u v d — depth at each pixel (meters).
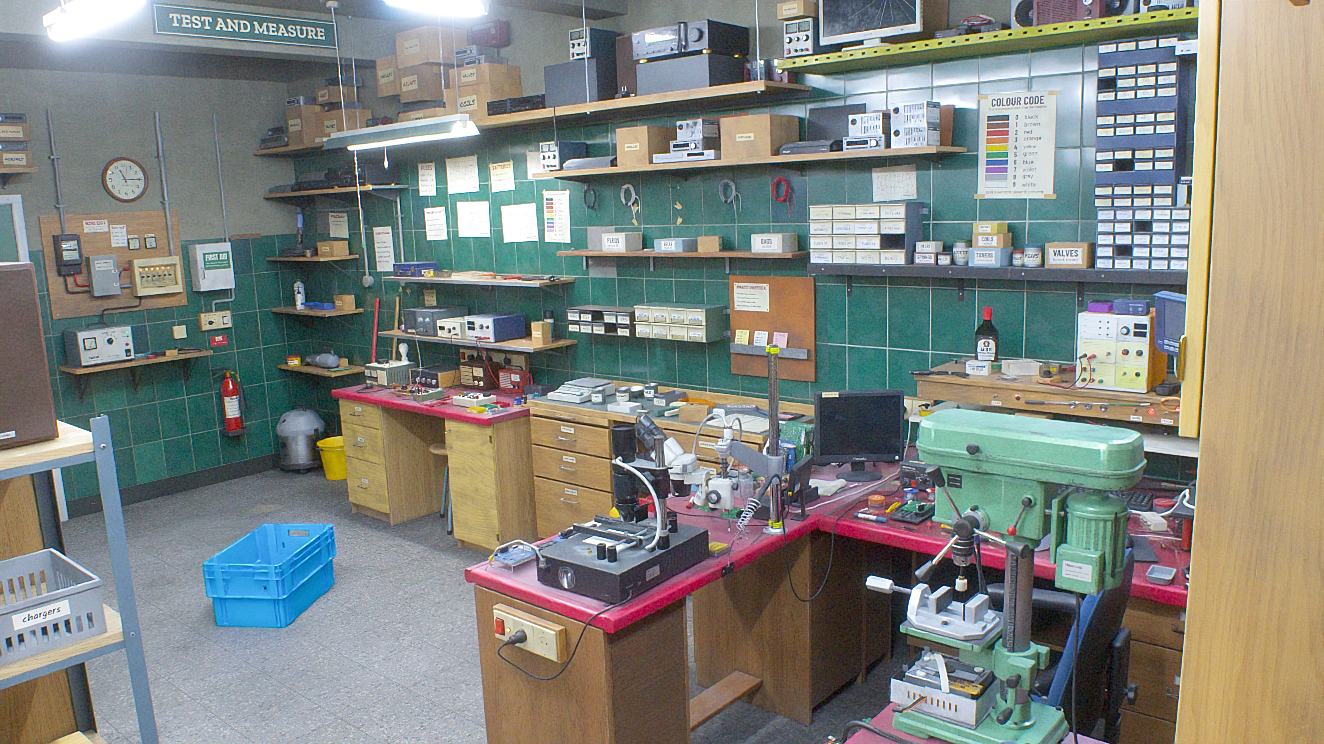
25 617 1.596
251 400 7.078
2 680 1.560
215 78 6.647
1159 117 3.220
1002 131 3.732
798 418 4.473
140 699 1.737
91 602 1.677
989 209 3.821
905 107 3.717
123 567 1.696
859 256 4.054
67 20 3.016
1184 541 2.819
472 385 5.816
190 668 4.058
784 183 4.389
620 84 4.656
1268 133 0.866
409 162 6.226
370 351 6.877
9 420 1.590
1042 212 3.687
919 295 4.078
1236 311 0.909
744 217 4.599
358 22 5.853
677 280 4.930
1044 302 3.739
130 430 6.439
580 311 5.166
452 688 3.834
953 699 1.874
